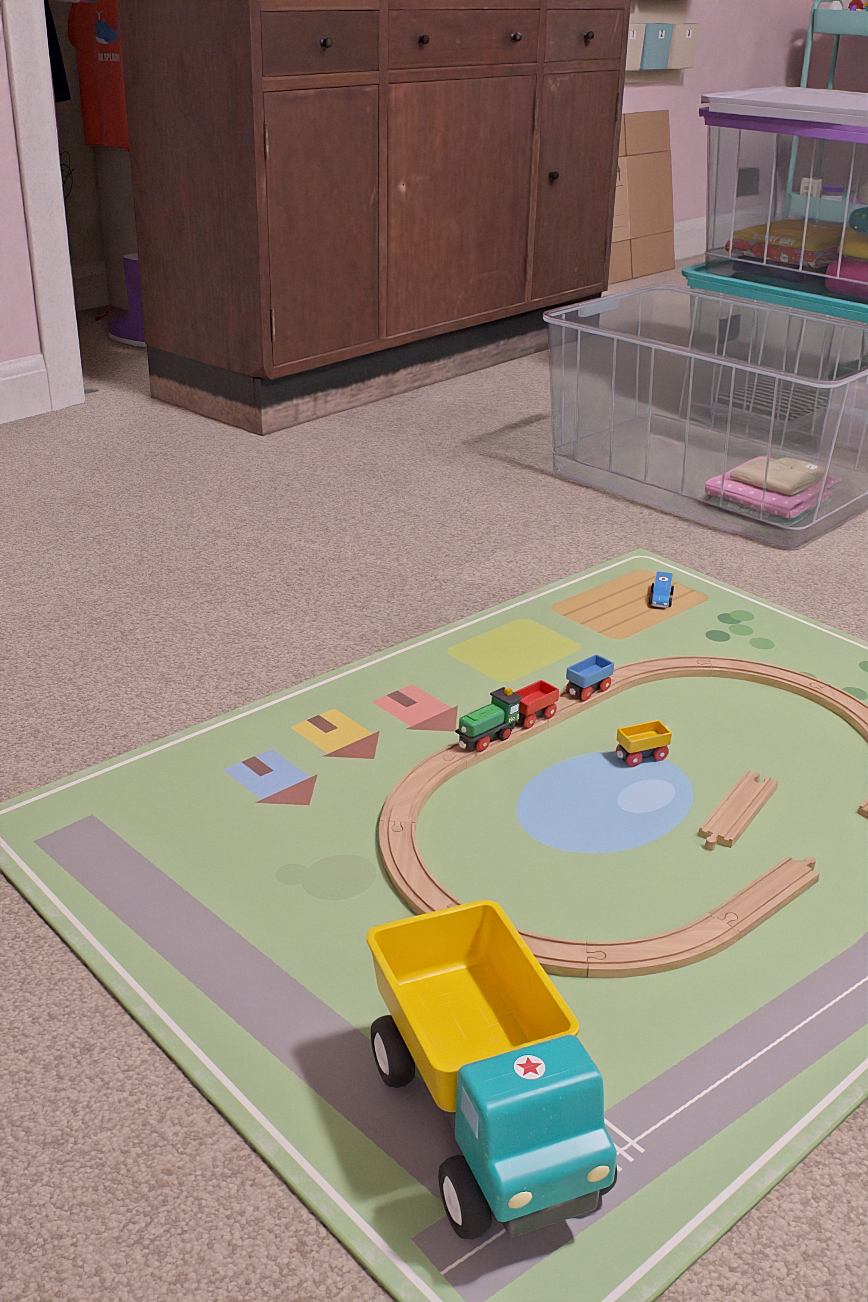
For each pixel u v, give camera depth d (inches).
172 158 97.81
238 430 103.61
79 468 95.32
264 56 88.95
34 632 71.97
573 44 113.21
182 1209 38.69
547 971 47.90
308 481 93.65
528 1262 37.03
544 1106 35.85
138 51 96.15
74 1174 39.72
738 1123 41.71
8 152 97.06
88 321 134.52
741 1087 43.09
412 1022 38.79
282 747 61.45
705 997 46.91
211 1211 38.65
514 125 111.08
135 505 89.00
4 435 101.74
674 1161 40.32
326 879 52.65
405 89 100.03
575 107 116.47
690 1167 40.12
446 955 44.05
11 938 49.39
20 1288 36.14
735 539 85.58
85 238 136.66
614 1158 36.38
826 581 79.95
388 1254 37.19
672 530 86.74
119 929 49.65
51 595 76.19
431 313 111.48
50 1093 42.60
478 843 55.01
